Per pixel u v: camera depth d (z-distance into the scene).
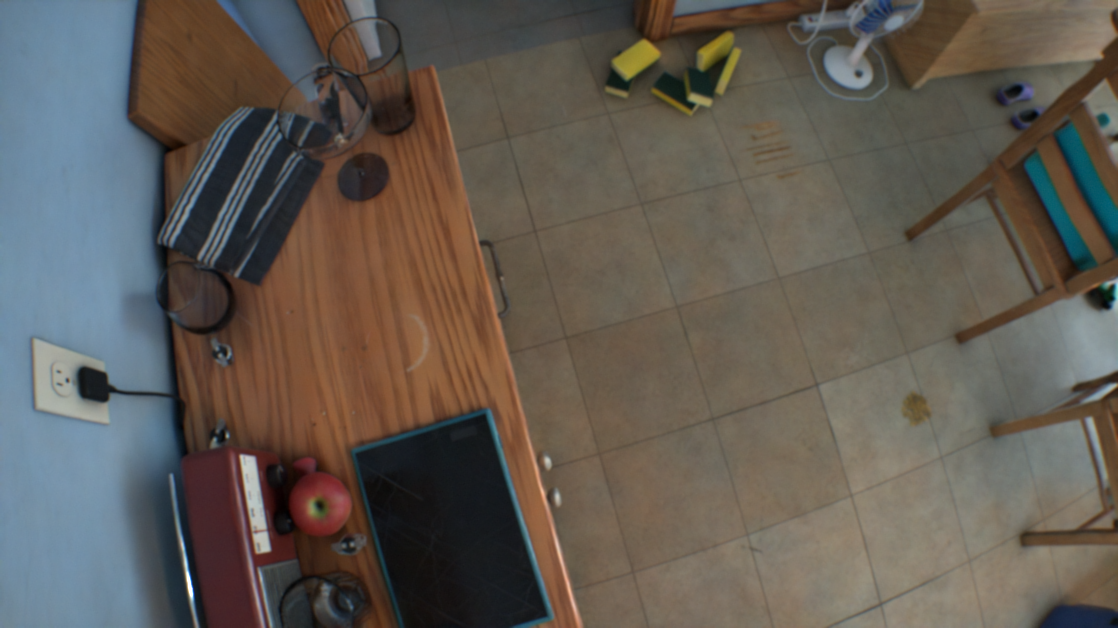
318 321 0.729
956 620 1.391
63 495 0.468
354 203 0.767
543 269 1.650
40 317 0.494
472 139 1.751
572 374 1.580
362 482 0.672
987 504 1.465
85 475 0.509
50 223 0.533
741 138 1.741
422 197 0.766
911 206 1.684
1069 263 1.162
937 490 1.481
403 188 0.770
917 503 1.475
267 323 0.730
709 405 1.554
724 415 1.546
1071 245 1.144
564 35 1.840
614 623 1.427
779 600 1.429
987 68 1.716
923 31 1.615
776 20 1.849
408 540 0.656
